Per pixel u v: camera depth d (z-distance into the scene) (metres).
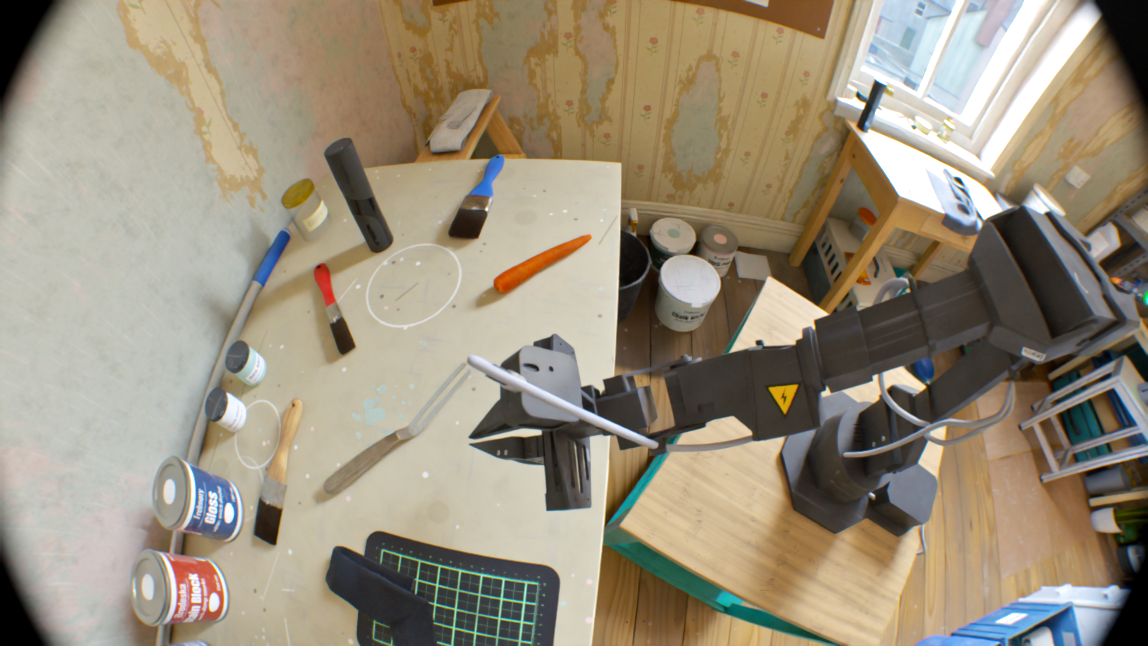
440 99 1.212
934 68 0.776
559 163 0.742
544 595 0.368
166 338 0.396
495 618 0.351
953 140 0.971
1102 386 0.602
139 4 0.179
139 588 0.198
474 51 1.046
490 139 1.370
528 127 1.317
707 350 1.422
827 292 1.406
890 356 0.185
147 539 0.291
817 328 0.231
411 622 0.336
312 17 0.557
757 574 0.394
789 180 1.349
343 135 0.857
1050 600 0.508
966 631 0.627
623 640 0.913
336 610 0.336
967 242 0.817
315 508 0.407
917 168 0.887
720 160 1.341
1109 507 0.626
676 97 1.146
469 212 0.646
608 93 1.170
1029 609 0.529
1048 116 0.575
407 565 0.379
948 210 0.773
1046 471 0.919
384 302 0.575
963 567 0.819
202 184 0.434
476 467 0.449
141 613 0.180
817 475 0.437
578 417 0.236
